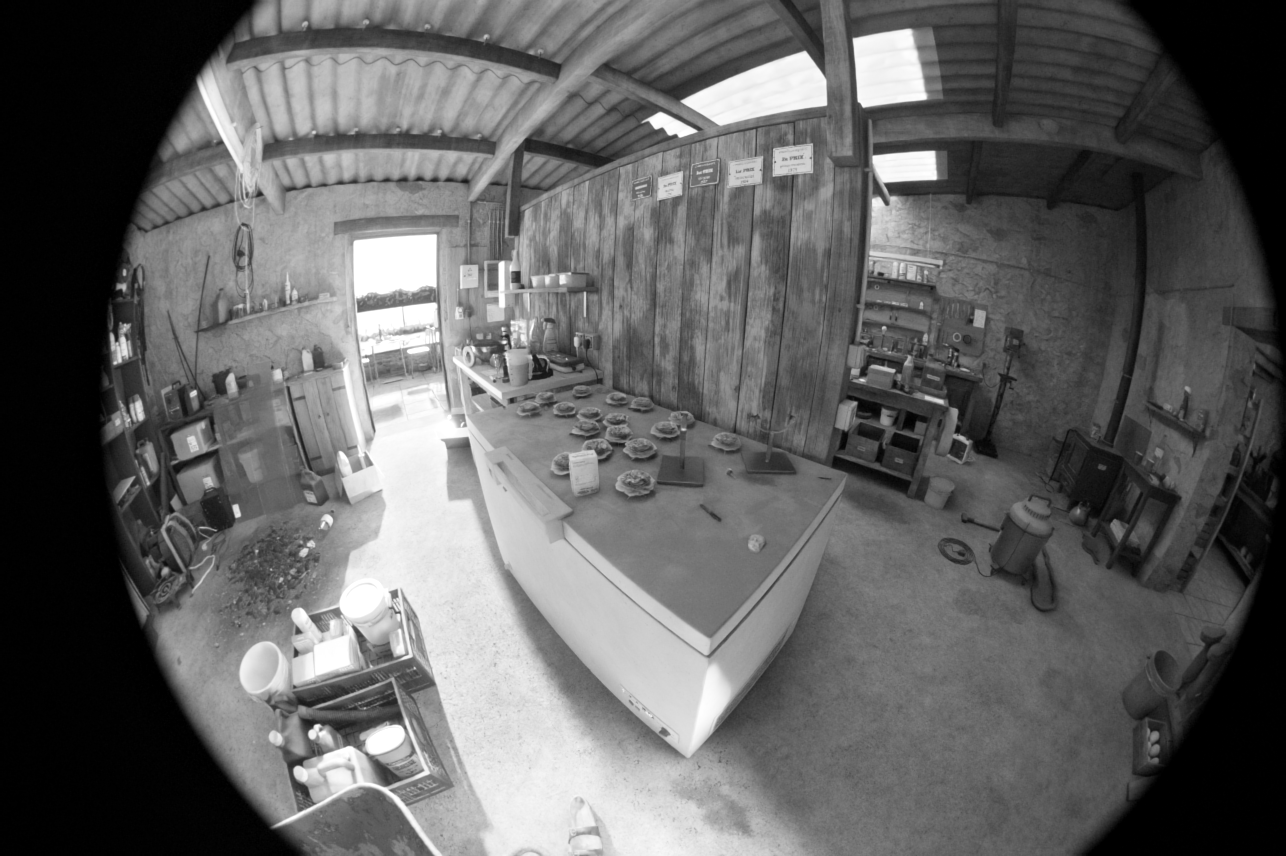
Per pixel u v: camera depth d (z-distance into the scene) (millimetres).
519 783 559
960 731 657
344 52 423
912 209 3413
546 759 671
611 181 1494
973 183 2329
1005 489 2334
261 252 1149
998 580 1371
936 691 867
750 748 785
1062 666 689
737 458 1054
